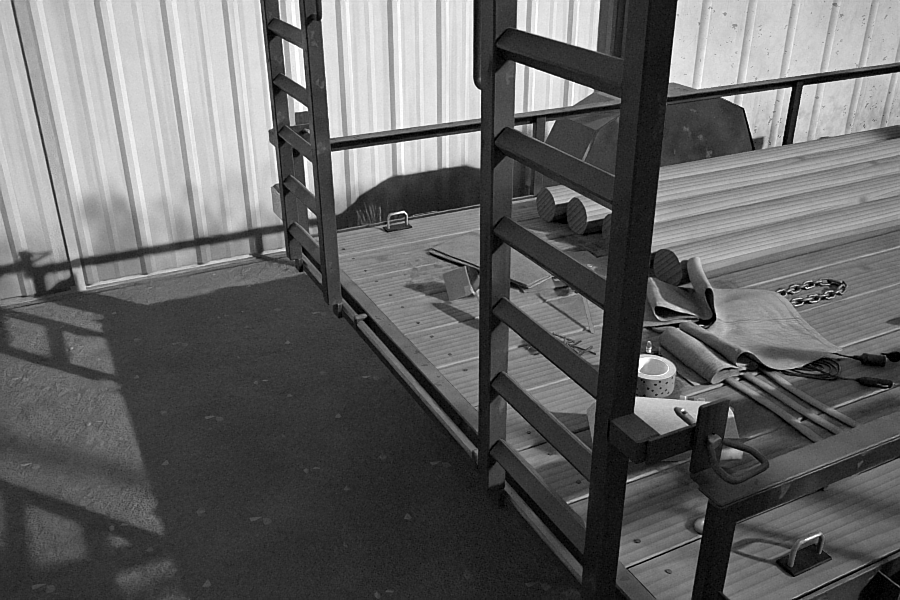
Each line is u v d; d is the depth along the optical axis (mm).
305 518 2257
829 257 2607
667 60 967
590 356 2076
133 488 2367
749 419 1836
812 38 4637
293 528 2223
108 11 3117
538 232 2789
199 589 2034
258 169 3624
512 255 2578
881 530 1526
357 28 3575
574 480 1653
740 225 2620
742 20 4364
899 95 5150
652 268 2535
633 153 1006
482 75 1289
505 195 1356
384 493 2348
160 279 3580
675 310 2193
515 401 1440
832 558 1464
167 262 3606
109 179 3364
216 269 3670
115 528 2223
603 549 1278
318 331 3175
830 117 4952
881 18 4817
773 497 1174
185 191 3520
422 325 2217
